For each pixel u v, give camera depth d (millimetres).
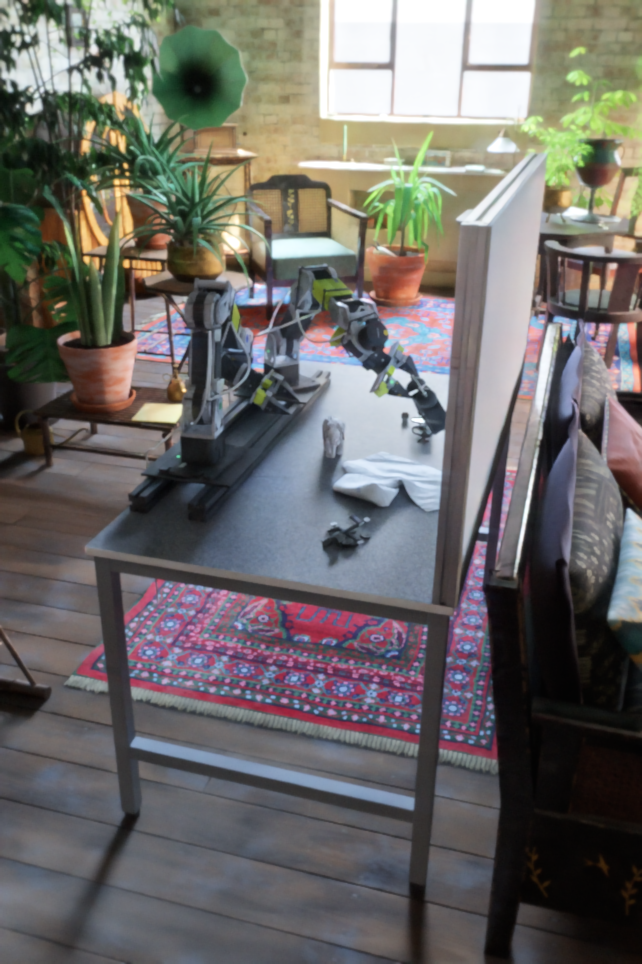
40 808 2055
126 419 3613
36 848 1950
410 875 1848
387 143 6871
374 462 2100
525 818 1566
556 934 1779
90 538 3222
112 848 1952
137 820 2025
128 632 2679
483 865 1924
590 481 1812
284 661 2558
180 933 1764
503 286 1580
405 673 2515
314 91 6871
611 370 5070
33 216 3582
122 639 1832
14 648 2374
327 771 2174
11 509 3423
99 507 3448
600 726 1421
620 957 1729
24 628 2705
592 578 1517
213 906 1821
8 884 1864
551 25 6257
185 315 1879
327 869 1909
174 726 2315
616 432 2131
